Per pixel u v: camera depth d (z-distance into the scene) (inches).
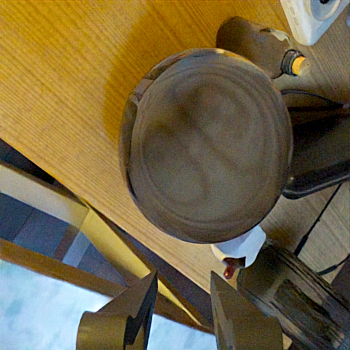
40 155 18.53
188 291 61.02
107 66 18.79
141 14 18.83
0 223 44.12
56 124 18.46
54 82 17.86
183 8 19.75
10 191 34.22
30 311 21.43
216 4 20.56
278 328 8.53
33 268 20.93
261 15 22.08
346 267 79.96
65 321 22.68
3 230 44.51
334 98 26.85
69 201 37.09
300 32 22.30
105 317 8.75
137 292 10.30
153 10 19.05
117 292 25.30
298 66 18.49
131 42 19.00
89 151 19.62
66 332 22.94
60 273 22.64
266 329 8.52
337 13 22.69
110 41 18.51
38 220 46.11
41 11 16.76
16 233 45.33
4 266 19.99
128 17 18.58
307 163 22.17
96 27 18.02
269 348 8.42
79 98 18.61
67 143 18.97
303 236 28.97
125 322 8.66
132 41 19.01
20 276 20.56
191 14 20.05
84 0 17.44
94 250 50.89
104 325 8.64
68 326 22.88
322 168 21.96
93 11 17.75
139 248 54.19
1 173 33.42
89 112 19.04
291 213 28.26
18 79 17.11
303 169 21.71
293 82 24.67
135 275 33.57
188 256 24.80
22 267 20.47
